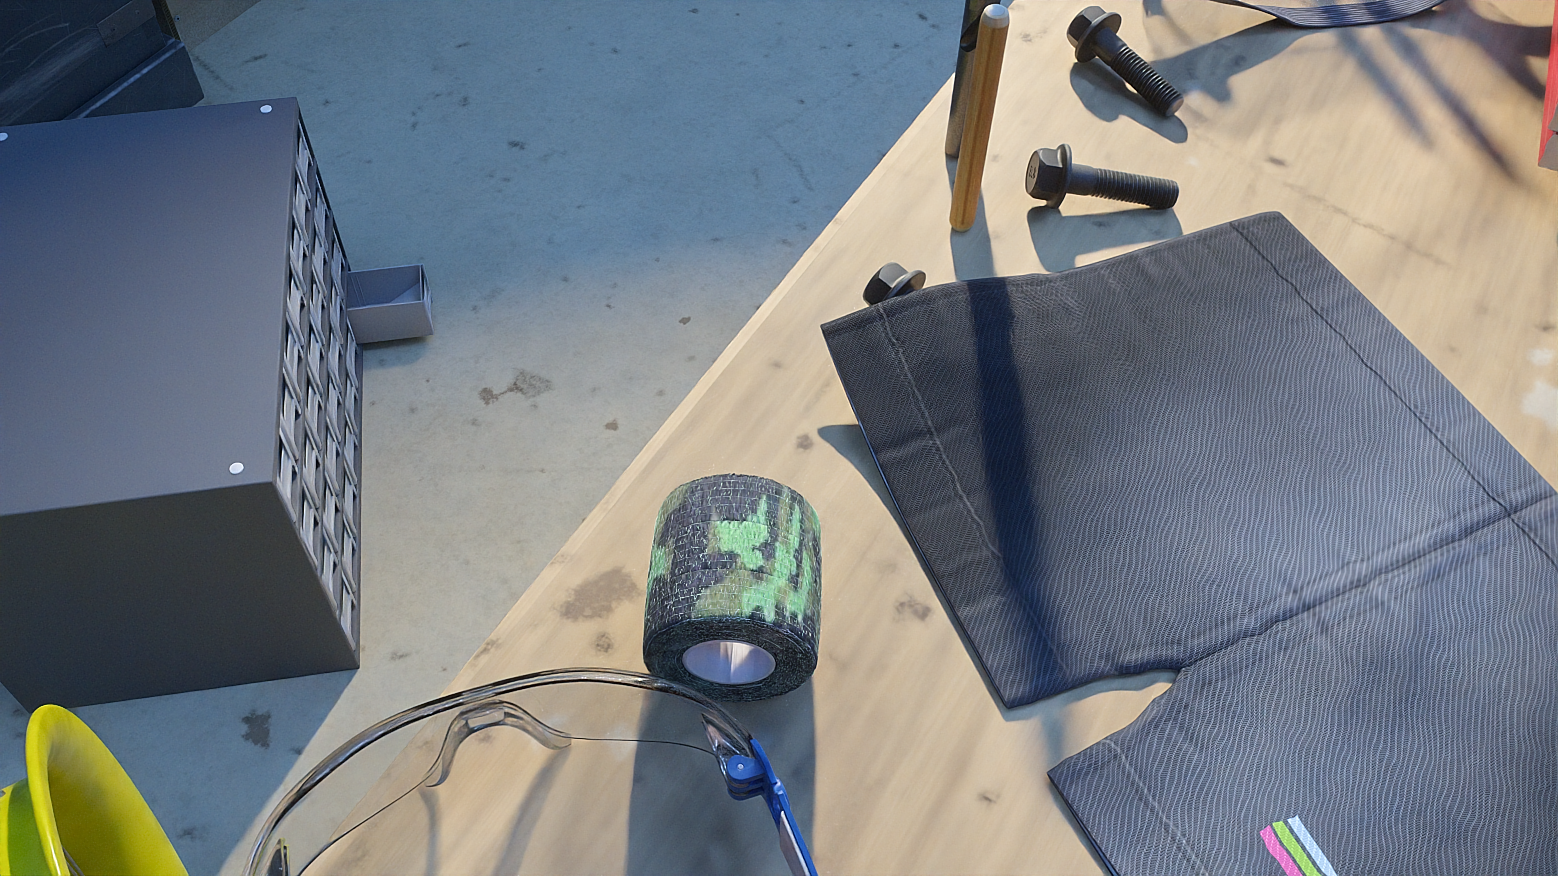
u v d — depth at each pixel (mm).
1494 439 477
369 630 1220
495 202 1555
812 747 406
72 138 1192
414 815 391
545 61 1710
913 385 474
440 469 1328
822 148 1619
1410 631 430
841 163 1604
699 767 402
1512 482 466
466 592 1246
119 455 986
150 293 1082
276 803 1121
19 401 1014
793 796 397
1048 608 433
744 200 1563
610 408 1377
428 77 1687
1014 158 566
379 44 1726
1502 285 527
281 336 1059
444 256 1502
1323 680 419
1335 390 489
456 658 1205
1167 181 542
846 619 433
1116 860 384
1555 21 595
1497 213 551
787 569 388
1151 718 410
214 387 1025
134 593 1052
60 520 968
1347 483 464
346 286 1368
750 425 479
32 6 1377
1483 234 544
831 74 1703
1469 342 509
